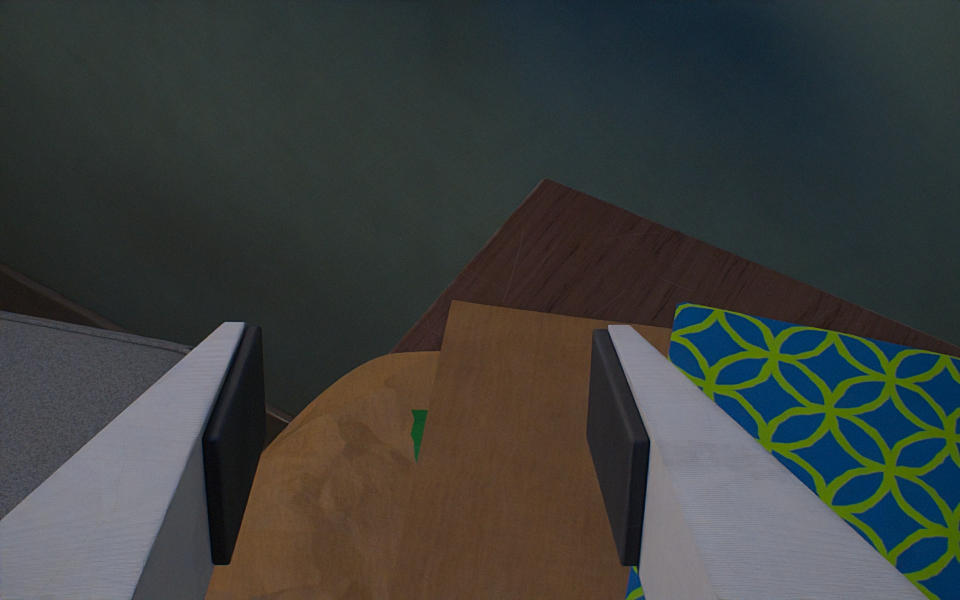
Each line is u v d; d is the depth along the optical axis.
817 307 0.570
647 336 0.546
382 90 0.912
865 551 0.099
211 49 0.984
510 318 0.550
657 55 0.762
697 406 0.128
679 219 0.842
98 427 0.837
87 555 0.096
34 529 0.100
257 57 0.961
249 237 1.133
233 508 0.128
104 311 1.389
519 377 0.524
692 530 0.102
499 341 0.539
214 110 1.035
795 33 0.700
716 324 0.552
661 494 0.116
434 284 1.033
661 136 0.803
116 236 1.262
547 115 0.843
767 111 0.746
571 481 0.485
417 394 0.514
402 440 0.496
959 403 0.525
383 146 0.953
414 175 0.956
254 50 0.957
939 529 0.475
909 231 0.747
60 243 1.339
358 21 0.878
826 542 0.100
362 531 0.463
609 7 0.757
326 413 0.509
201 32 0.977
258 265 1.156
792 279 0.582
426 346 0.538
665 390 0.132
